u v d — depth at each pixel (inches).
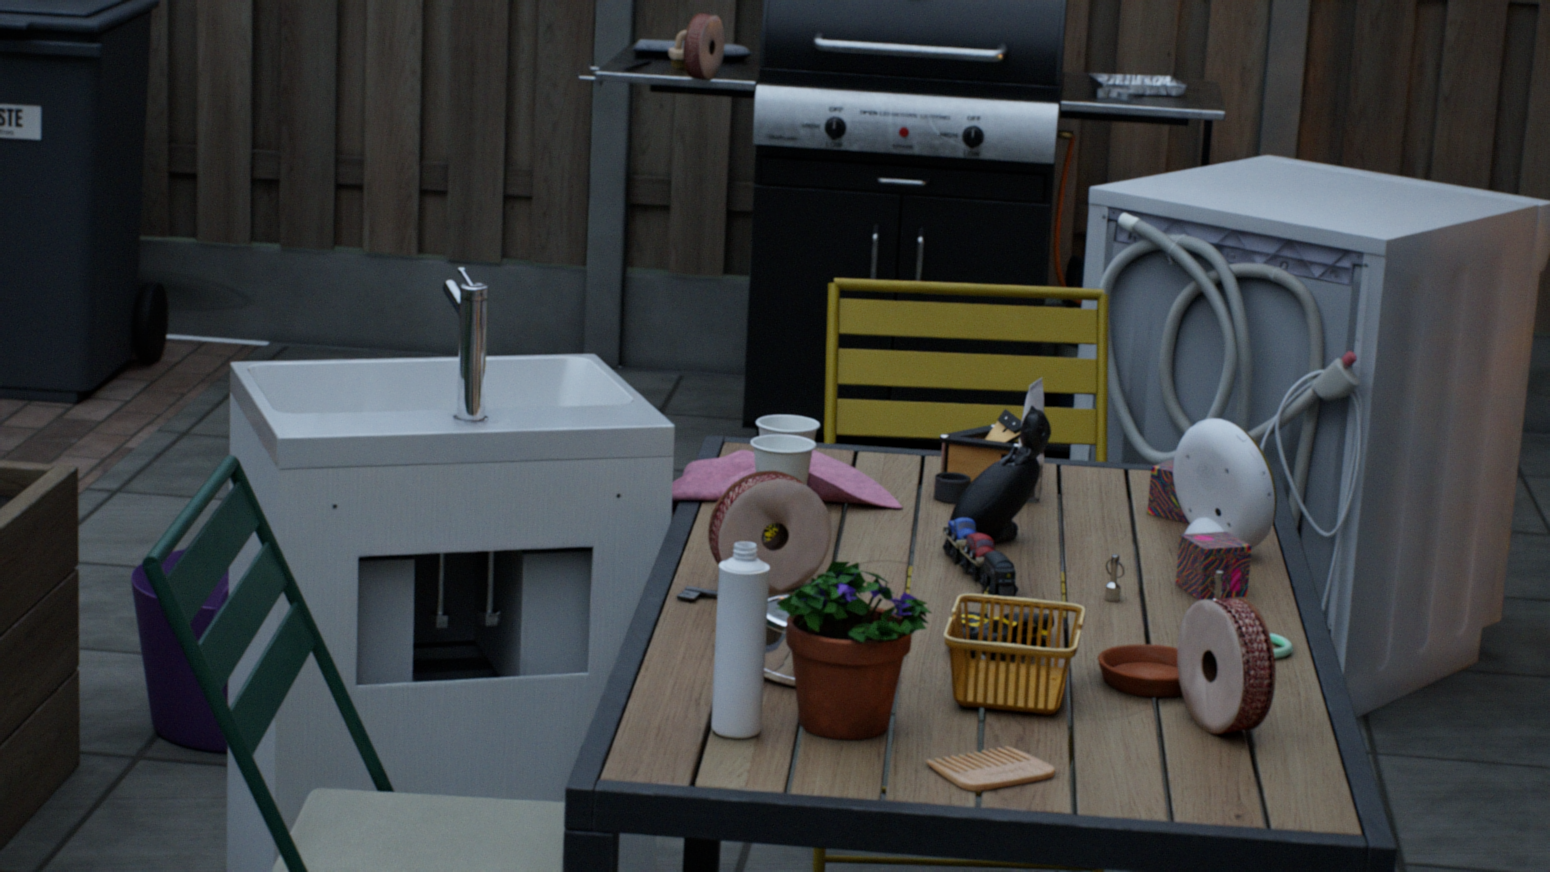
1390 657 222.81
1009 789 121.90
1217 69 299.91
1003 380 186.80
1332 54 299.80
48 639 190.97
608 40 304.42
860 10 270.78
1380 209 221.54
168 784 196.93
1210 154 301.93
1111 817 119.53
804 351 276.80
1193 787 123.17
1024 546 154.83
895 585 147.48
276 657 136.90
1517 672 232.38
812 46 270.66
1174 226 220.85
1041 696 132.44
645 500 156.74
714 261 309.37
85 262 284.51
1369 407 213.08
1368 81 298.75
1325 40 299.55
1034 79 269.31
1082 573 150.92
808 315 275.98
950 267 273.68
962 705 130.67
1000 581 145.41
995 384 186.73
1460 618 230.81
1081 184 305.23
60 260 284.34
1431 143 300.89
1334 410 214.89
